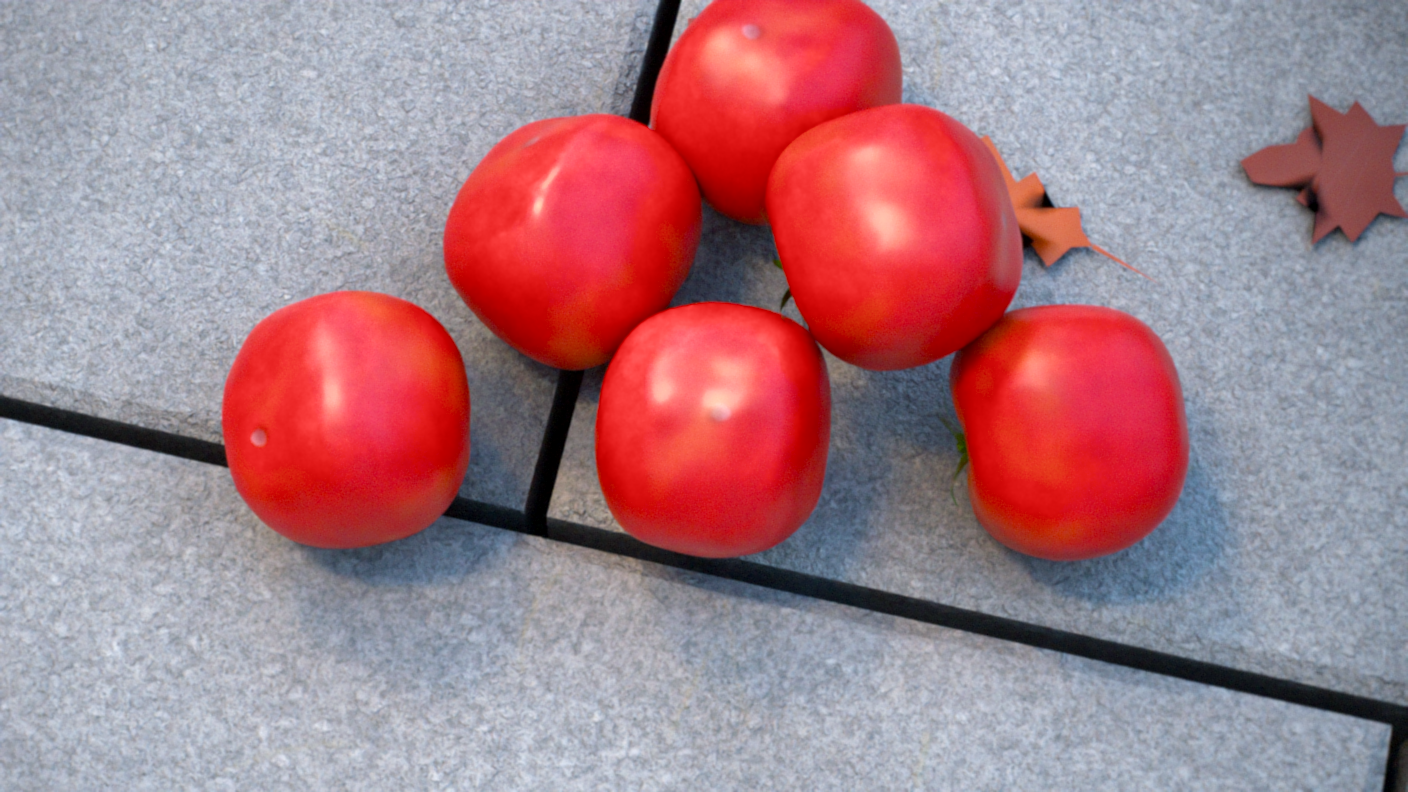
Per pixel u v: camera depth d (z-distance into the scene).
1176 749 0.673
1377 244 0.718
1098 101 0.734
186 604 0.690
